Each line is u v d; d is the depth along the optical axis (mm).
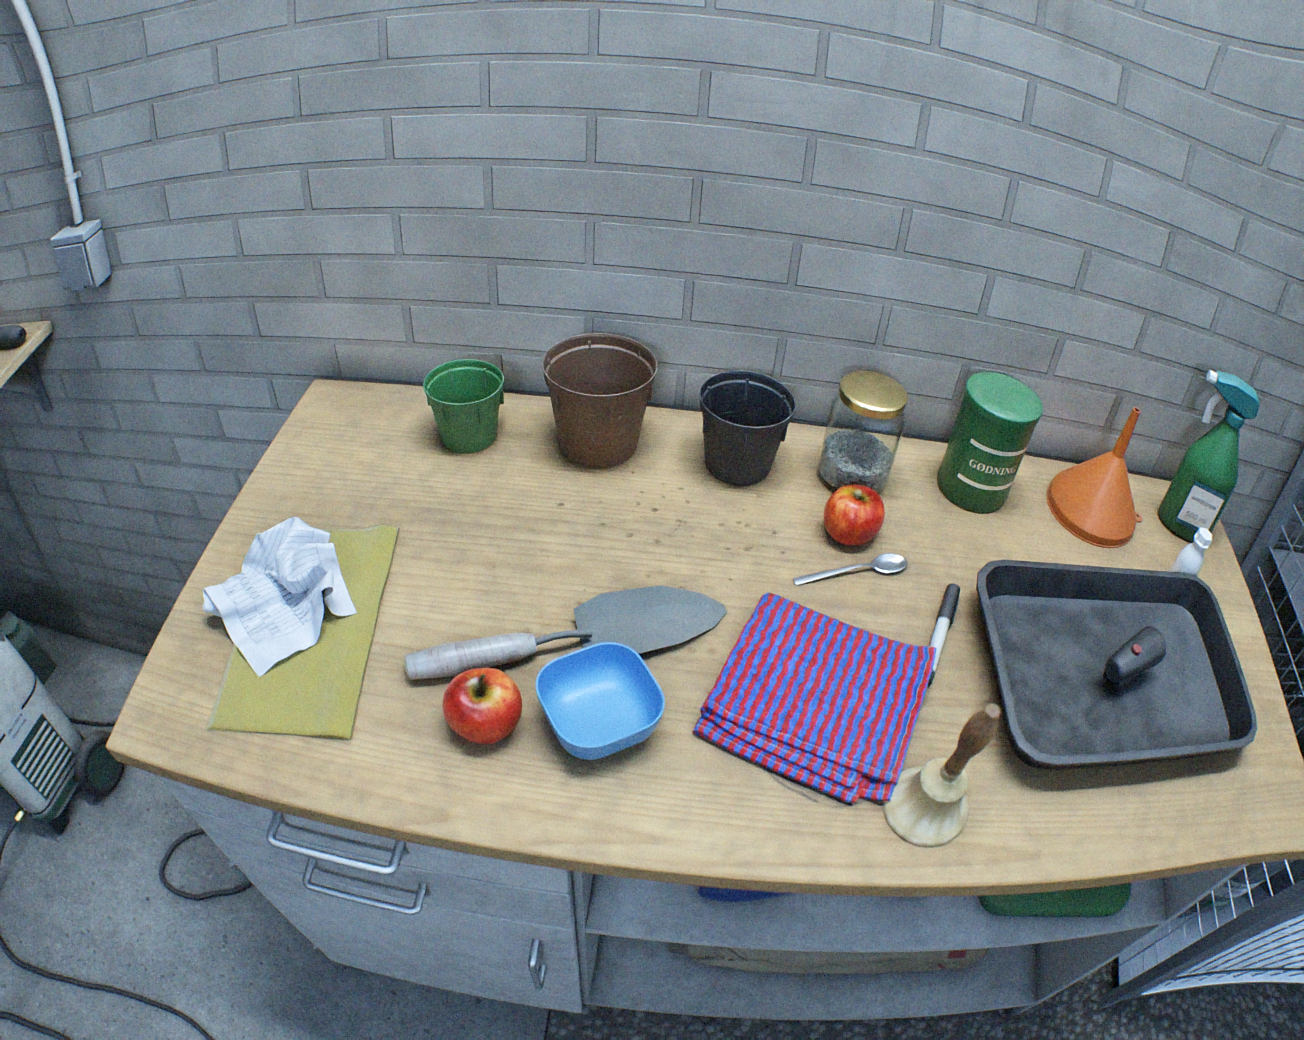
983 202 834
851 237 897
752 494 970
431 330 1057
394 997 1284
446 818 666
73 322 1087
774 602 828
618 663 765
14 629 1313
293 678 755
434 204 927
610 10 738
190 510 1372
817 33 728
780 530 930
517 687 716
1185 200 754
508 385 1108
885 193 851
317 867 837
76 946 1215
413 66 798
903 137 798
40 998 1119
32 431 1278
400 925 952
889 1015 1192
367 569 859
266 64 791
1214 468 864
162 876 1376
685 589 862
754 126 819
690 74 784
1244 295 816
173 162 888
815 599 859
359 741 714
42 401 1210
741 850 657
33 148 852
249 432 1221
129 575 1551
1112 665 743
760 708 741
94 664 1747
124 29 733
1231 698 730
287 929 1354
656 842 661
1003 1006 1177
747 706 742
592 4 734
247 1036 1167
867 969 1233
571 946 902
